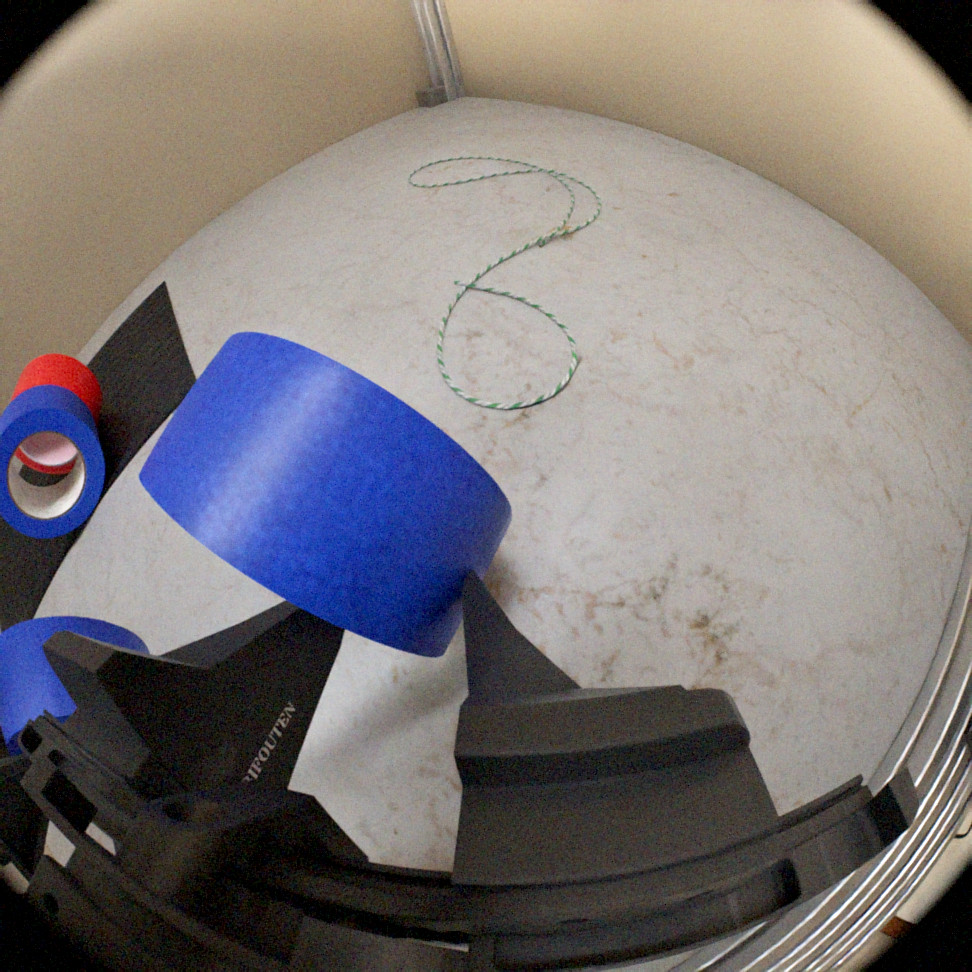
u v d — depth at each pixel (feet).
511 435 0.654
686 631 0.492
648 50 0.789
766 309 0.687
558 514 0.590
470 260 0.856
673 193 0.904
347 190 1.174
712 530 0.540
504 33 1.070
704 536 0.539
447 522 0.311
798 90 0.512
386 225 0.994
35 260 0.761
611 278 0.770
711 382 0.637
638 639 0.501
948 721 0.201
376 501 0.273
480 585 0.319
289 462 0.252
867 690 0.375
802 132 0.652
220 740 0.185
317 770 0.482
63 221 0.777
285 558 0.242
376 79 1.347
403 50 1.256
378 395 0.278
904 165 0.385
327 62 1.109
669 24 0.610
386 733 0.498
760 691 0.433
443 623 0.337
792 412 0.588
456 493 0.313
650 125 1.132
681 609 0.506
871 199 0.617
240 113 1.079
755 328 0.671
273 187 1.403
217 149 1.155
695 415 0.617
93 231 0.955
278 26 0.766
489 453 0.647
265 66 0.938
